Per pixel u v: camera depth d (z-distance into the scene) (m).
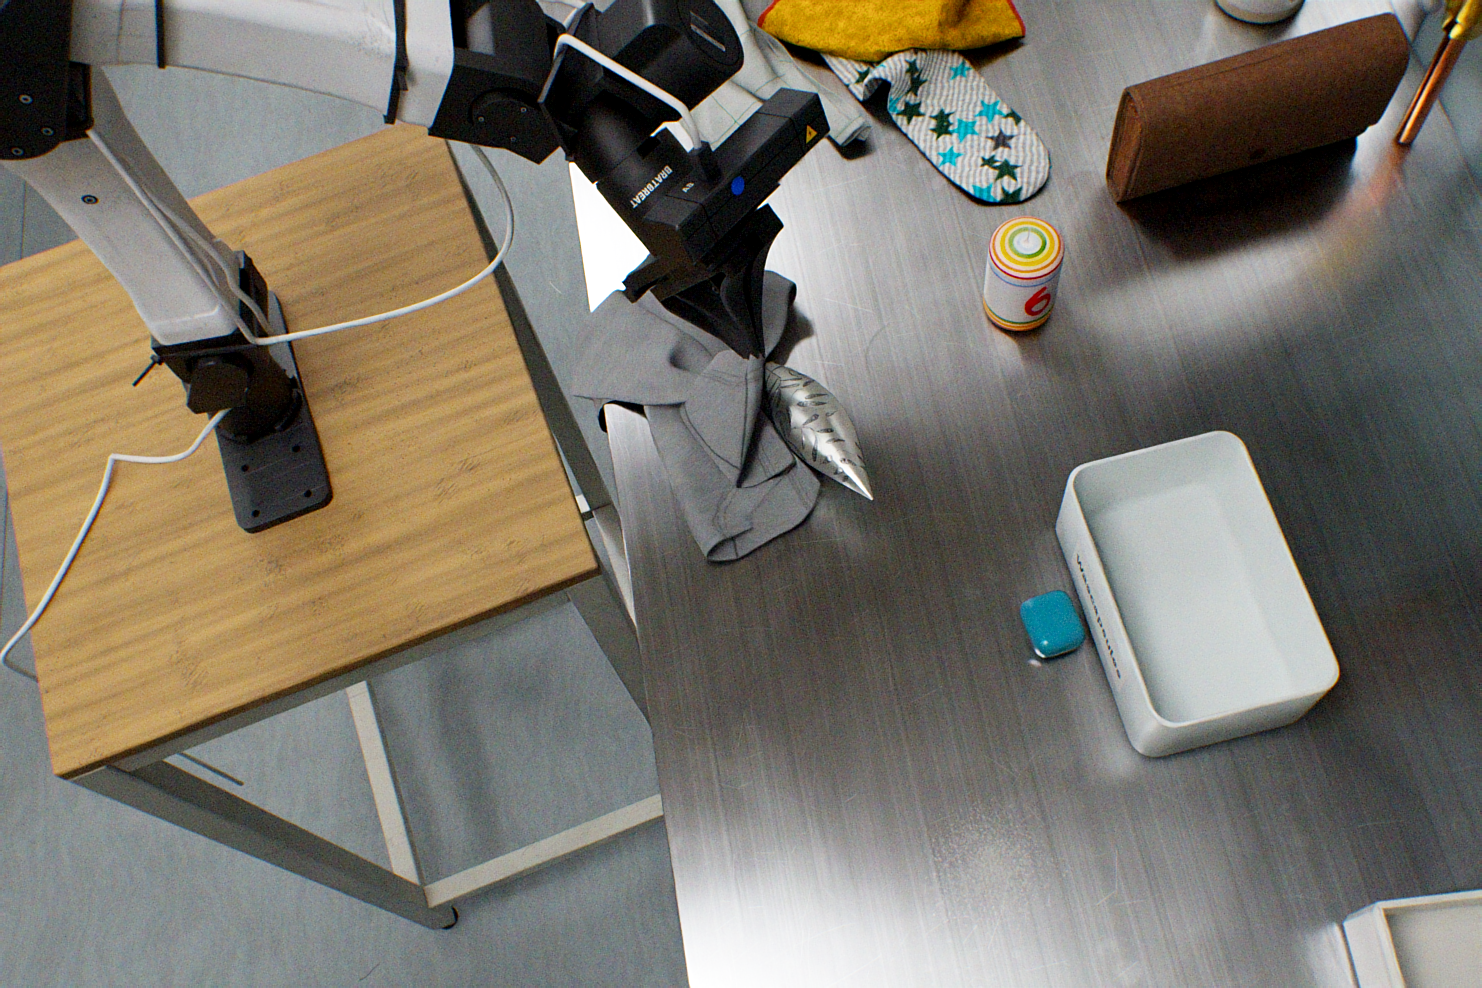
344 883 1.407
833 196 1.018
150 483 1.028
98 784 0.980
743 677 0.876
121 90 2.368
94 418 1.056
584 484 1.741
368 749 1.708
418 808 1.809
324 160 1.135
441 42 0.713
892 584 0.892
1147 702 0.769
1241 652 0.848
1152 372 0.935
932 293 0.976
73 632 0.984
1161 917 0.794
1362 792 0.811
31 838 1.845
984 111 1.028
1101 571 0.802
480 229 1.251
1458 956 0.768
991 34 1.044
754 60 1.041
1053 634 0.847
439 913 1.663
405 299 1.072
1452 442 0.893
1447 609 0.850
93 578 1.000
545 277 2.127
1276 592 0.826
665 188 0.802
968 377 0.947
